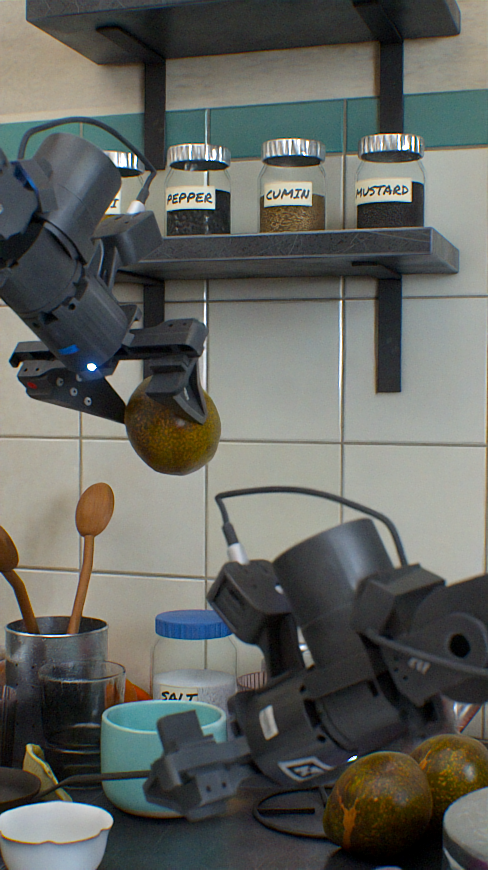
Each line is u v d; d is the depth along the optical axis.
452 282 1.211
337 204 1.245
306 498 1.265
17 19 1.357
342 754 0.653
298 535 1.269
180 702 1.072
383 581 0.625
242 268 1.174
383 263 1.120
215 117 1.284
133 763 0.976
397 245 1.056
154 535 1.320
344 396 1.250
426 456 1.225
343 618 0.631
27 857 0.817
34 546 1.366
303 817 0.996
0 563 1.058
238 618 0.699
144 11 1.132
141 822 0.981
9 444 1.372
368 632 0.614
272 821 0.986
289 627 0.697
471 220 1.203
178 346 0.818
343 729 0.638
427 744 0.947
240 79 1.277
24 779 0.996
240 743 0.682
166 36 1.212
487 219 1.199
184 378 0.822
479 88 1.200
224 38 1.218
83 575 1.235
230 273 1.223
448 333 1.214
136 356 0.848
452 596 0.591
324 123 1.247
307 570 0.642
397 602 0.624
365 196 1.122
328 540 0.641
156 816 0.982
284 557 0.651
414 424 1.227
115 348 0.835
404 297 1.228
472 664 0.578
